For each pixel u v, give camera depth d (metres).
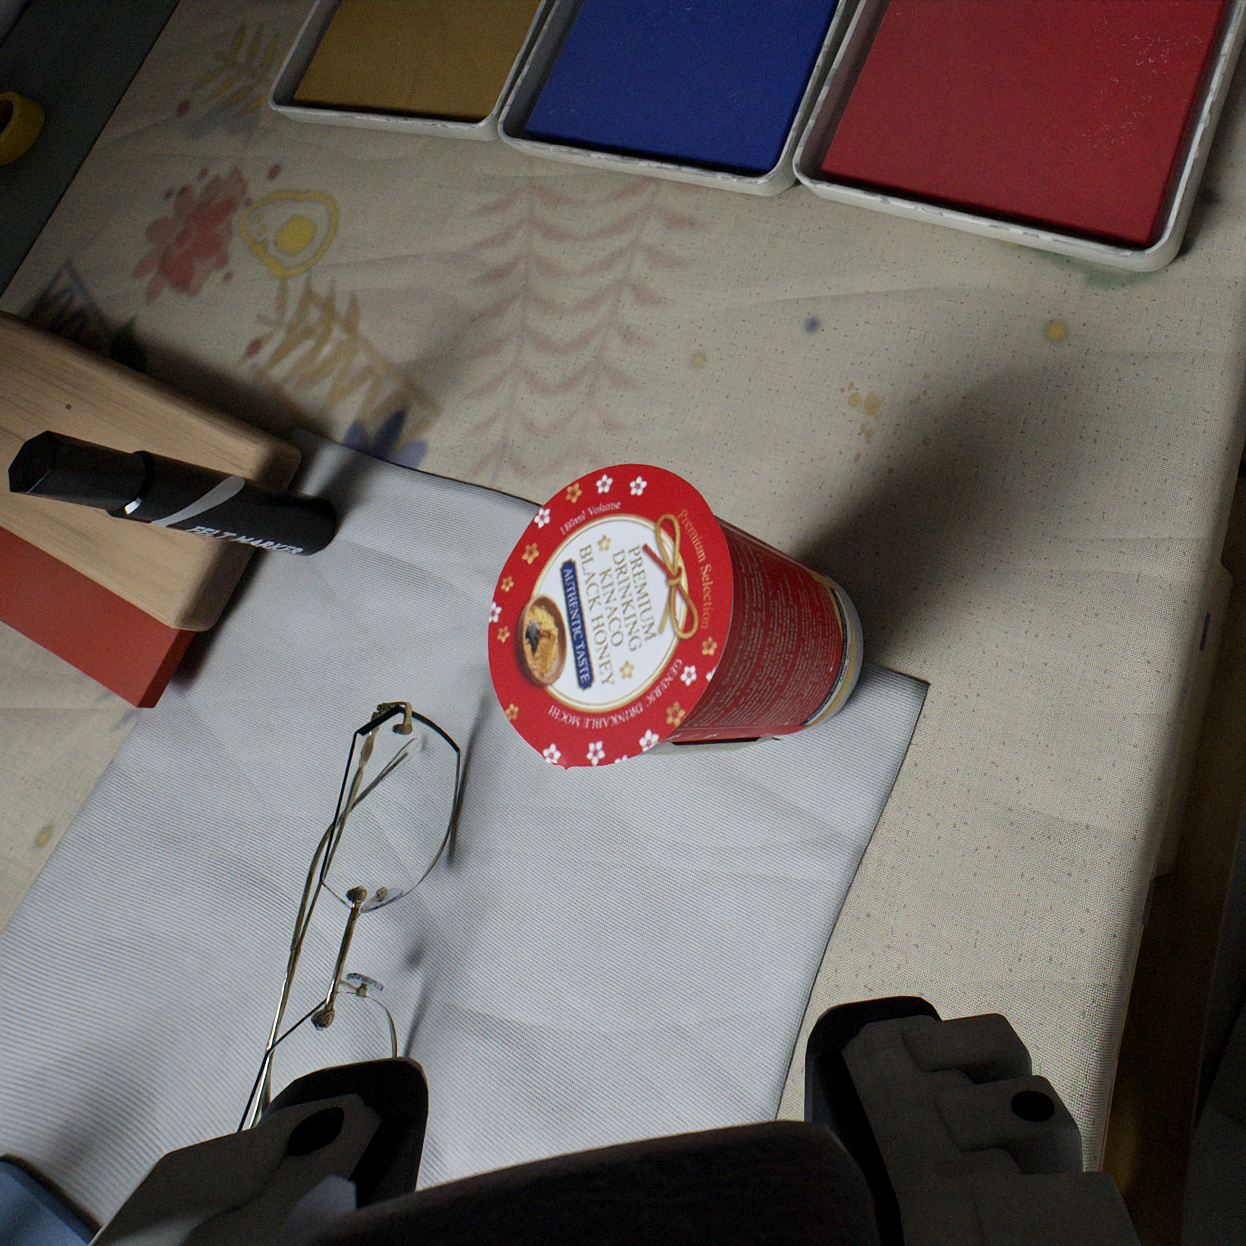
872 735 0.368
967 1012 0.327
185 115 0.642
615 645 0.293
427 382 0.497
